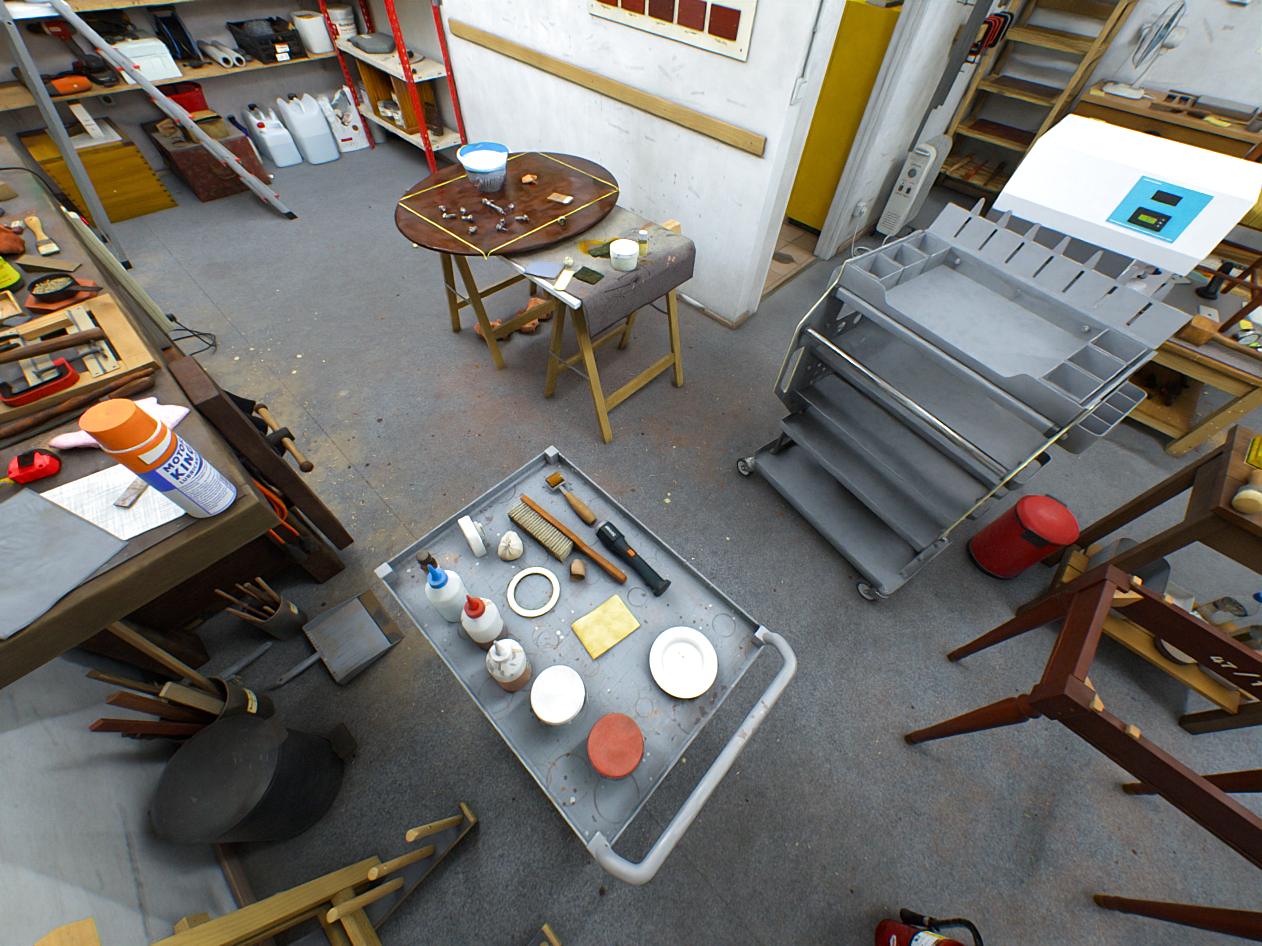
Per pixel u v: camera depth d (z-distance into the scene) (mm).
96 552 864
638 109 2391
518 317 2424
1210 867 1379
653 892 1287
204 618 1657
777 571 1864
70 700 1189
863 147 2732
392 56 3270
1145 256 1657
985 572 1893
